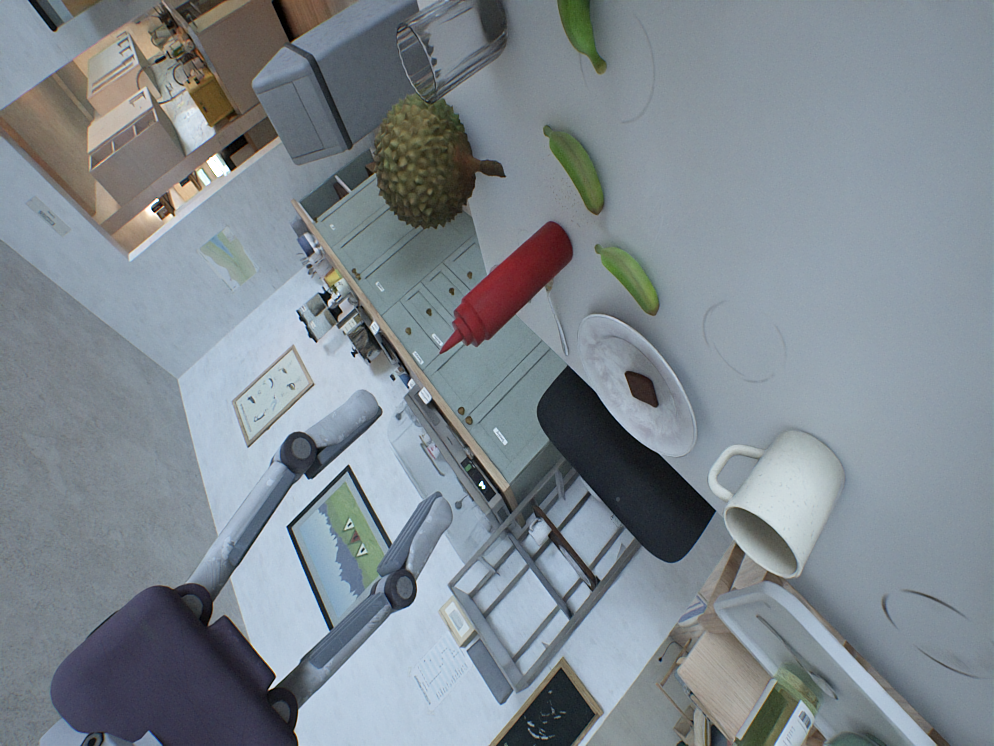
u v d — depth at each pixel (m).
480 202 0.662
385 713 1.869
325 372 2.917
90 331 2.372
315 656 0.112
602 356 0.607
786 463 0.349
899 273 0.225
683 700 4.813
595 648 1.868
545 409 0.896
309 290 3.366
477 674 1.895
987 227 0.177
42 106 3.489
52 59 1.811
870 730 0.483
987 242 0.180
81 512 1.576
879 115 0.191
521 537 2.130
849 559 0.403
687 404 0.470
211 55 3.136
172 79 4.641
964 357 0.216
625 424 0.649
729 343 0.385
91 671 0.069
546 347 2.044
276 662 2.047
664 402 0.538
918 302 0.224
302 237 2.899
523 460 1.793
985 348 0.204
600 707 1.752
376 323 2.406
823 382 0.316
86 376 2.103
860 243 0.235
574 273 0.552
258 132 3.723
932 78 0.165
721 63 0.244
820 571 0.458
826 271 0.264
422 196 0.516
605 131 0.360
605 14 0.289
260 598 2.223
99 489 1.746
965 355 0.215
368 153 3.302
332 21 1.630
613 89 0.325
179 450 2.606
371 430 2.625
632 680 1.781
